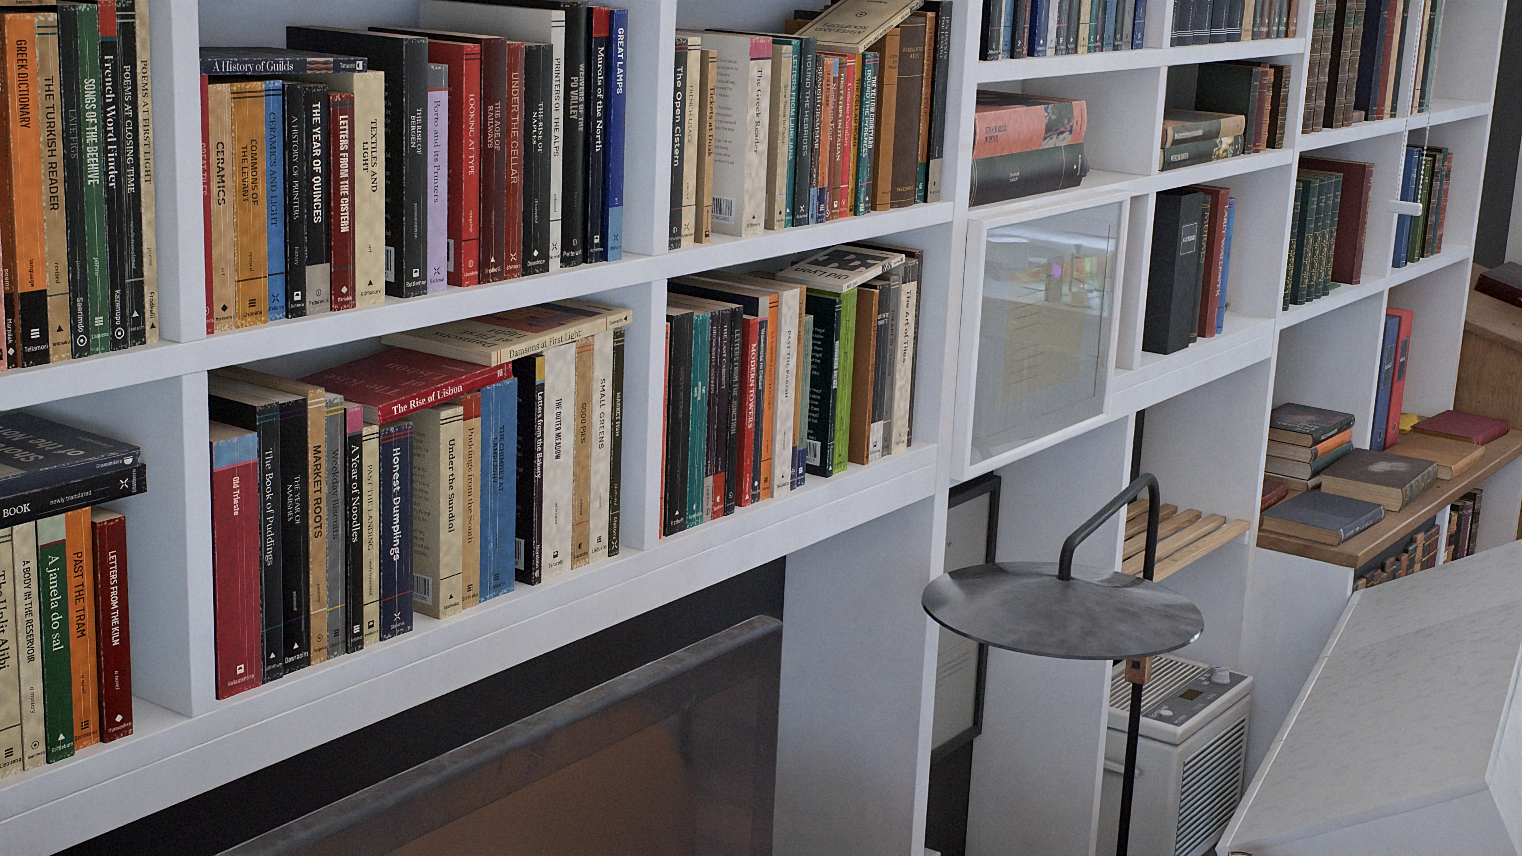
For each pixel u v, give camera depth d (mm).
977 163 2582
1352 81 3659
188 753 1644
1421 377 4539
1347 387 4064
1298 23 3396
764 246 2192
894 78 2375
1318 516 3638
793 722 2810
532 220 1896
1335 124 3633
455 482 1872
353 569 1780
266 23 1864
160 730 1618
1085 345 2869
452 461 1863
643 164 2021
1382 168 3944
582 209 1961
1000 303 2634
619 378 2048
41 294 1468
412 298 1776
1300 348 4106
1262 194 3486
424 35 1836
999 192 2641
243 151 1599
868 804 2761
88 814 1571
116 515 1563
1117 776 3456
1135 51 2865
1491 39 4322
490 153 1831
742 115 2148
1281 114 3408
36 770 1536
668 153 2025
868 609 2702
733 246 2144
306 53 1693
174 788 1639
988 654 3297
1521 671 2816
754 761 1791
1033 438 2783
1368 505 3722
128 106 1506
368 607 1808
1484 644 2944
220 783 1679
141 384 1602
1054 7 2675
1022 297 2682
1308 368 4103
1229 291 3552
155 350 1545
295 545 1724
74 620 1550
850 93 2311
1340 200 3860
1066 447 3146
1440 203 4246
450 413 1850
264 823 2044
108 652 1574
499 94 1826
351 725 1795
